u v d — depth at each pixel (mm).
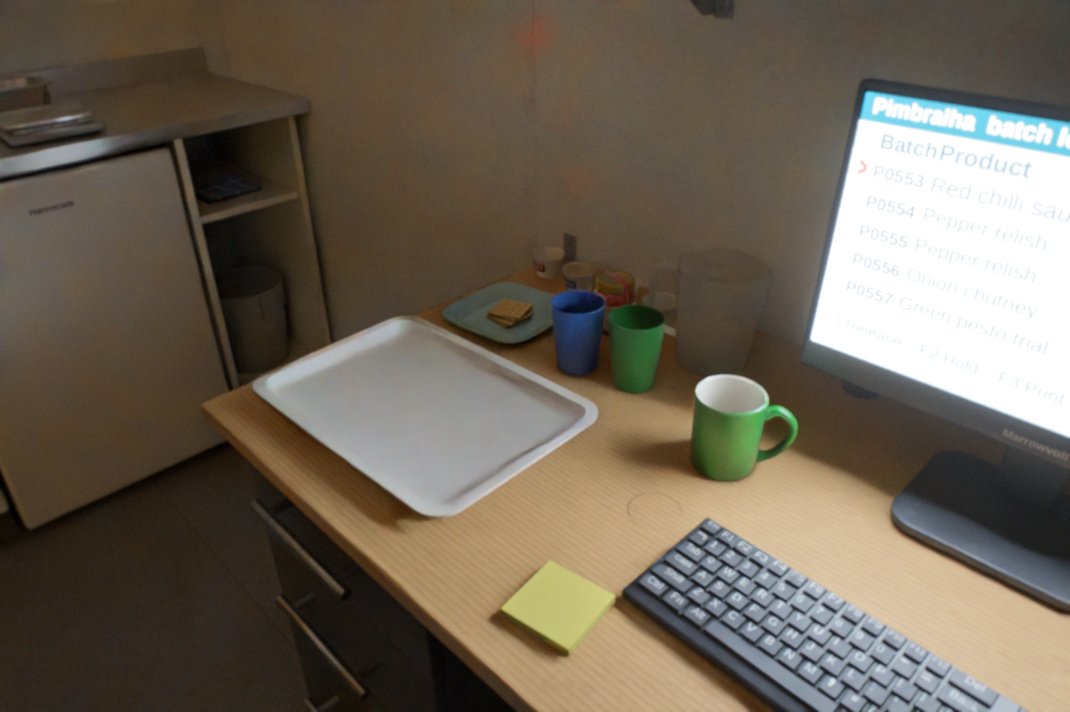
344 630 1057
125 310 1786
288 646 1561
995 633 677
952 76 860
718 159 1123
